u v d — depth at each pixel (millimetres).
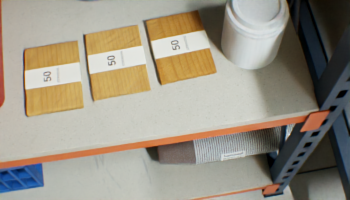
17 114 693
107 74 708
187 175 1057
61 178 1055
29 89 698
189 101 700
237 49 685
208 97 702
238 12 639
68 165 1067
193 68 710
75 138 678
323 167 1176
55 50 724
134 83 712
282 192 1144
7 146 673
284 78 714
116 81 702
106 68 710
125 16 760
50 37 745
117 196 1039
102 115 692
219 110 694
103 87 699
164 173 1059
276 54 730
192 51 722
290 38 742
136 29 738
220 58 728
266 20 639
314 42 1076
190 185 1048
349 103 1015
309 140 815
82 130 683
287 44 738
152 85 711
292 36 744
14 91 708
